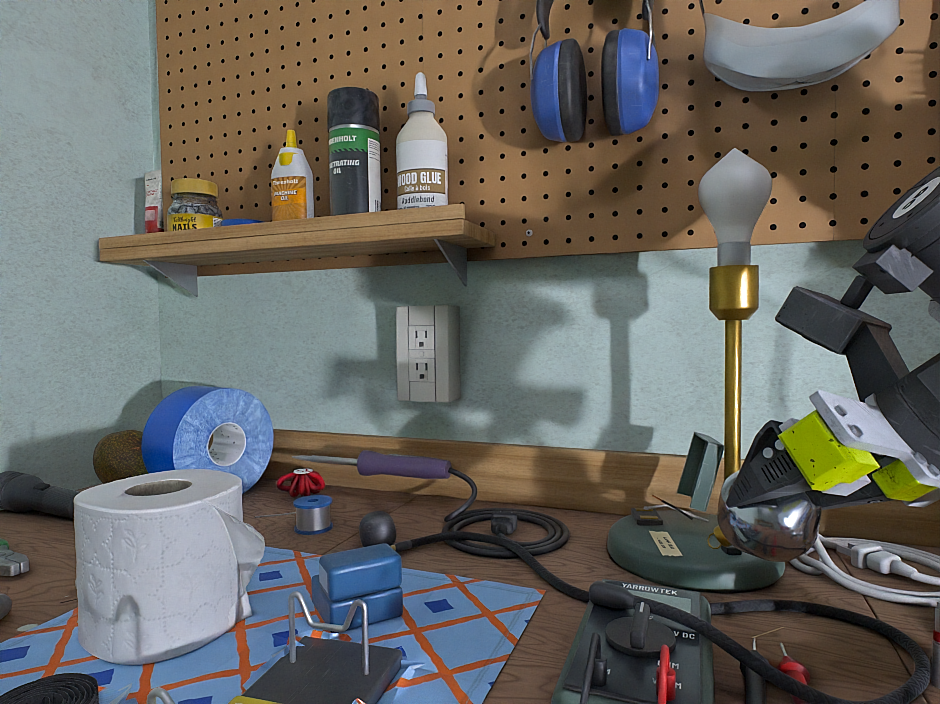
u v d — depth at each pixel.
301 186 0.709
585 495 0.671
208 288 0.880
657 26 0.615
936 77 0.531
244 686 0.342
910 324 0.565
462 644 0.393
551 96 0.580
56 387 0.773
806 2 0.565
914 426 0.283
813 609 0.427
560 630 0.412
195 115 0.846
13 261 0.724
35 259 0.748
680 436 0.646
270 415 0.849
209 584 0.398
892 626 0.395
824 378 0.593
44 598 0.472
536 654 0.383
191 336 0.897
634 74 0.551
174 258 0.765
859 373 0.317
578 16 0.644
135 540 0.372
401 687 0.346
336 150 0.676
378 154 0.694
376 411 0.784
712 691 0.295
